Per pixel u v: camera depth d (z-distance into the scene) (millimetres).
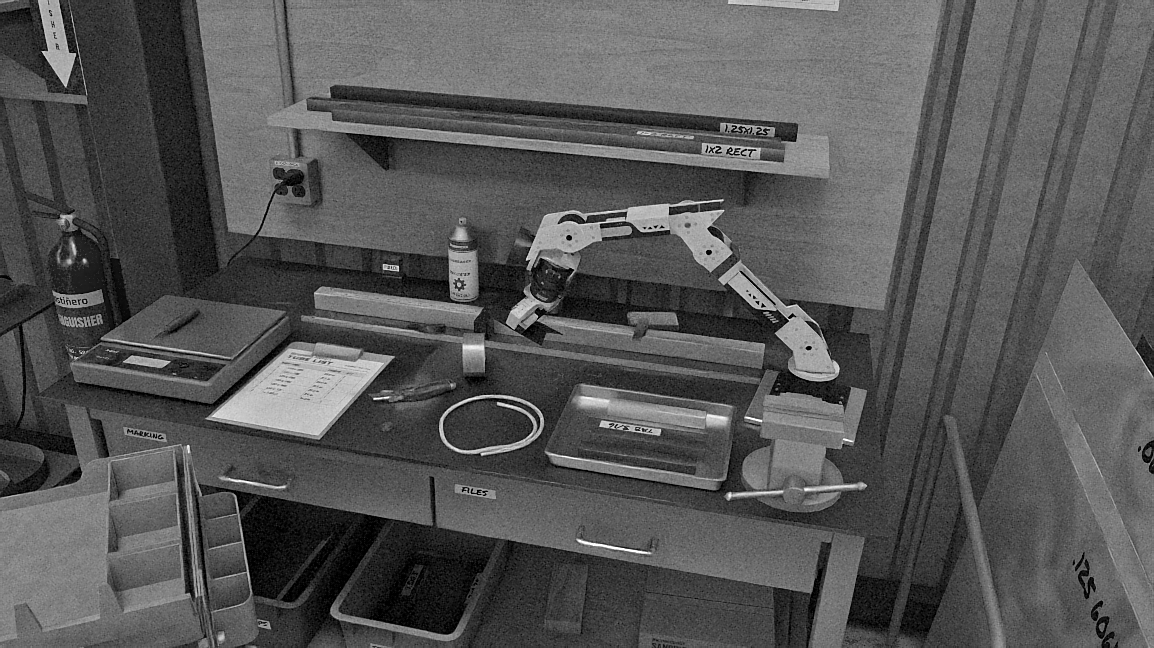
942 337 2149
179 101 2267
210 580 1235
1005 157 1959
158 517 1295
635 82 1989
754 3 1865
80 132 2444
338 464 1705
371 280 2265
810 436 1436
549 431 1695
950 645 2134
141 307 2430
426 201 2222
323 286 2130
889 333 2198
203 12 2144
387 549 2247
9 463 2552
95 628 992
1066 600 1566
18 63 2207
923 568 2429
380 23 2060
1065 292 1906
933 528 2371
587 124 1878
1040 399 1900
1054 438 1778
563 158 2098
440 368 1889
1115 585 1403
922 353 2176
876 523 1484
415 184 2209
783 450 1452
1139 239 1957
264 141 2252
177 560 1206
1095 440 1607
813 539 1530
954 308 2136
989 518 2057
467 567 2382
